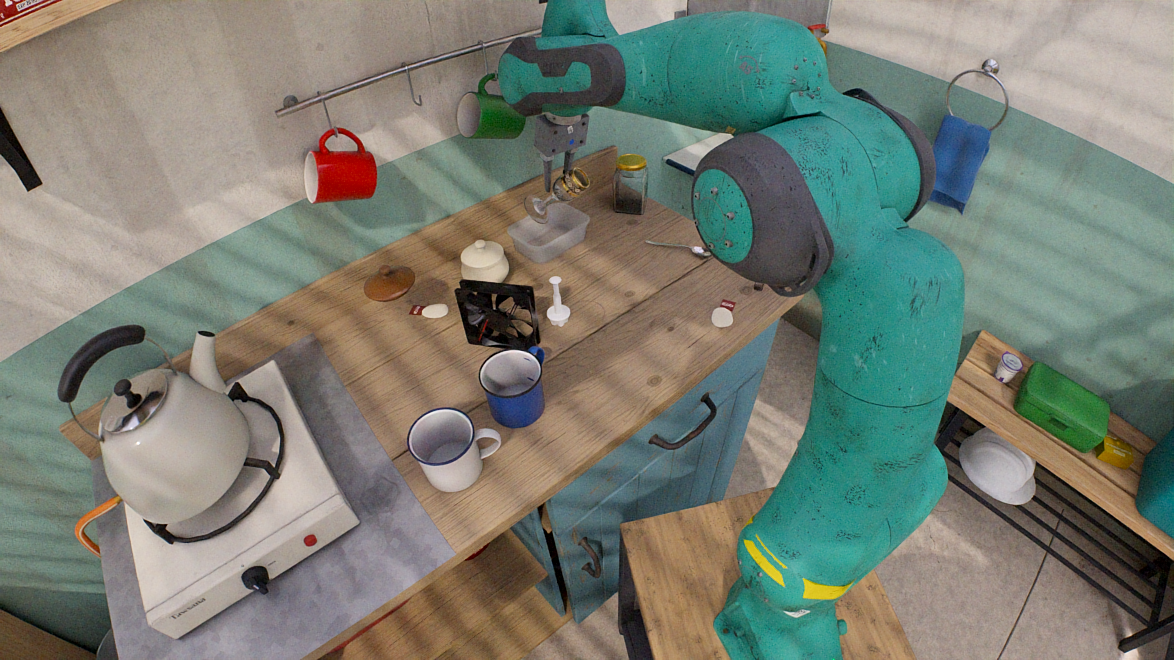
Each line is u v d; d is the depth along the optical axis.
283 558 0.573
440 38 0.804
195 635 0.517
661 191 1.424
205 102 0.611
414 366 0.849
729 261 0.372
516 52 0.588
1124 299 1.049
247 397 0.711
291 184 0.766
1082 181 1.030
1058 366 1.277
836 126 0.350
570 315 0.926
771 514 0.452
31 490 0.638
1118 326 1.087
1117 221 0.995
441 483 0.665
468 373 0.836
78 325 0.613
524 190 1.084
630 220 1.133
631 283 0.983
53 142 0.488
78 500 0.713
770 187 0.322
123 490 0.487
